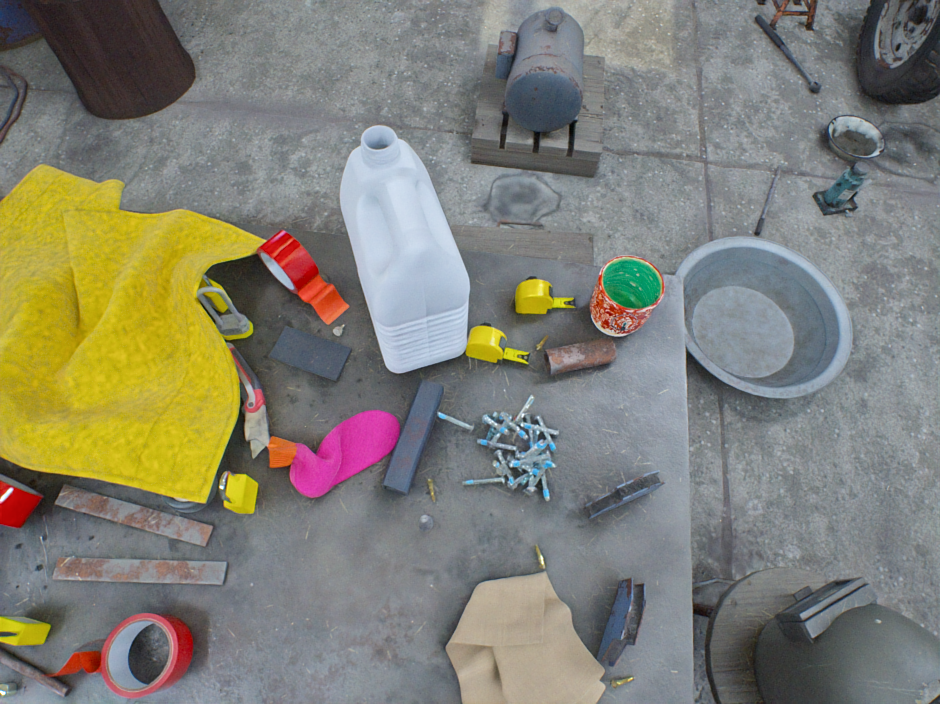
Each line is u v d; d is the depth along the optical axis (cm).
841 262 183.9
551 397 76.8
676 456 73.7
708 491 151.9
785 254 166.9
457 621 65.1
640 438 74.6
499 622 63.7
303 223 185.7
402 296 58.9
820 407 162.5
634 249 184.1
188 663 62.1
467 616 63.3
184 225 85.4
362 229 61.5
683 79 218.0
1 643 62.9
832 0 241.7
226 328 77.0
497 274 84.7
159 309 79.2
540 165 194.1
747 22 233.6
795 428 159.7
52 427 64.4
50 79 211.9
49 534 68.0
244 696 61.4
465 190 192.7
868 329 173.6
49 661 62.3
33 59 216.4
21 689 61.0
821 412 161.9
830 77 220.9
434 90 212.4
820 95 216.4
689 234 187.1
